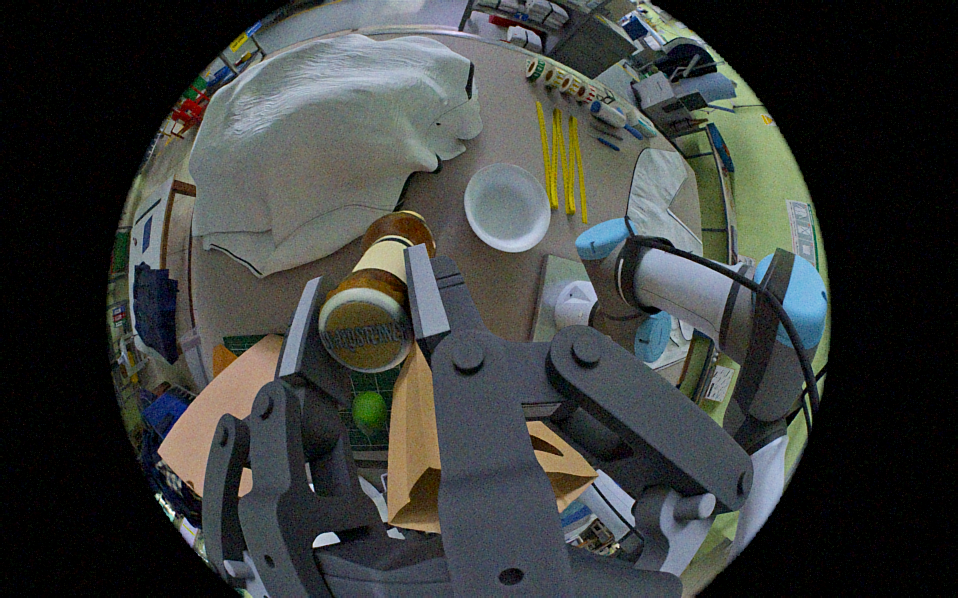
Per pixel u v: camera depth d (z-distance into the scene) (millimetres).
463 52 260
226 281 262
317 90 129
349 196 276
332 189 259
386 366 51
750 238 893
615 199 431
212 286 250
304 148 174
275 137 140
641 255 176
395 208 298
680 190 505
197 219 188
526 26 666
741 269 67
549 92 330
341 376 53
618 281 203
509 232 379
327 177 235
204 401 114
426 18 620
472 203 338
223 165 131
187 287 715
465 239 372
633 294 186
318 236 267
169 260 555
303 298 51
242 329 293
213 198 197
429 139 289
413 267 53
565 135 366
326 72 130
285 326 322
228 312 275
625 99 1227
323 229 268
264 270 275
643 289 177
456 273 56
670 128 1286
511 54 280
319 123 155
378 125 189
